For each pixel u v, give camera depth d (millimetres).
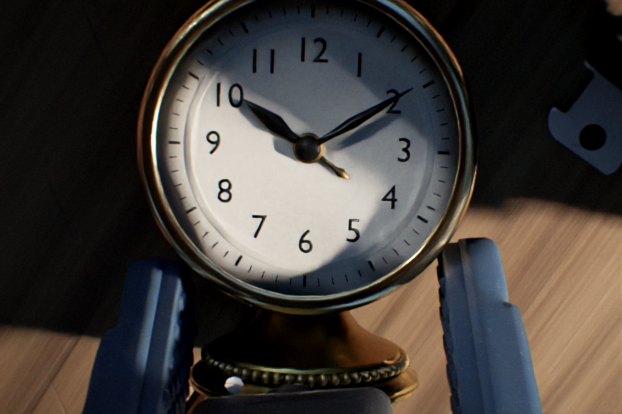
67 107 251
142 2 245
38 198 255
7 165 254
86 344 263
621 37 212
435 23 245
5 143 253
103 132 252
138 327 217
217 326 262
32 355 264
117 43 247
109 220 256
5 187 255
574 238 255
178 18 246
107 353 212
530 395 198
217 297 260
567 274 257
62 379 265
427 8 244
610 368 262
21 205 256
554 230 255
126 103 250
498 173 252
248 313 273
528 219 255
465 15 245
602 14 244
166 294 226
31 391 266
